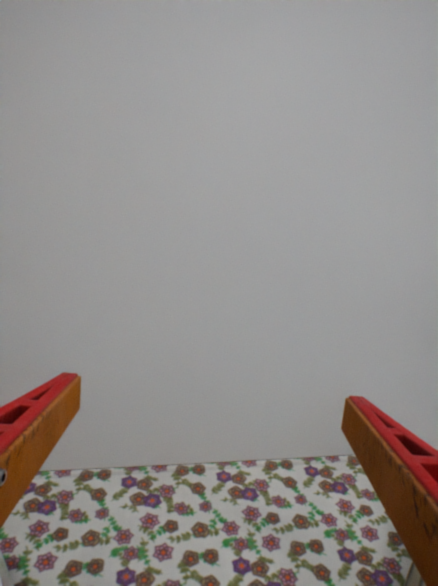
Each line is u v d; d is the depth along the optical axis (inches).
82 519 18.52
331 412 21.73
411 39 14.76
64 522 18.32
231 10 13.58
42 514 18.54
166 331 18.25
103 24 13.22
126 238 16.25
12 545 17.21
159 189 15.66
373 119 15.75
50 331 17.42
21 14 12.79
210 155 15.42
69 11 12.94
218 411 20.57
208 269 17.32
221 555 17.70
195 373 19.41
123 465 21.13
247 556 17.76
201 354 19.02
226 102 14.74
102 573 16.60
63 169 14.86
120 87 14.04
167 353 18.73
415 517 3.02
